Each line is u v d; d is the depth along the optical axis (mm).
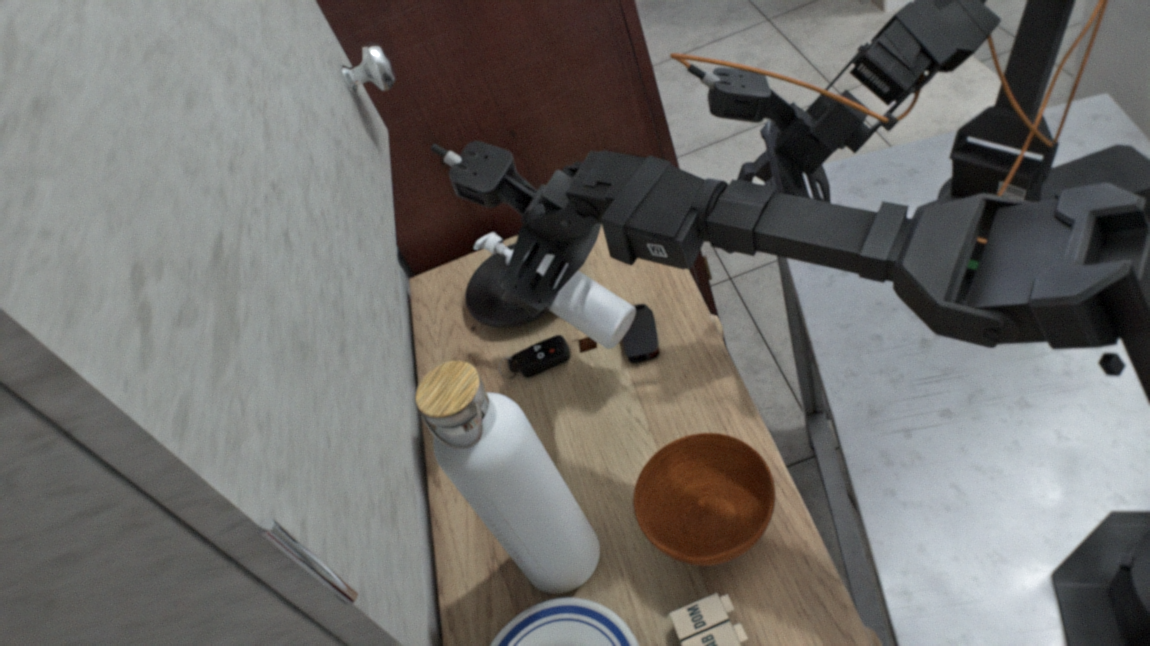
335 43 544
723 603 630
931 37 638
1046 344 866
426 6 876
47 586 224
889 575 758
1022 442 803
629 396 827
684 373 825
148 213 231
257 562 239
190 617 249
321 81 472
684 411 793
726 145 2426
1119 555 698
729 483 708
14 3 204
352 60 899
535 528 624
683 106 2636
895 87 639
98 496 203
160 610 243
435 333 988
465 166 692
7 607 227
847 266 525
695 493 717
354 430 323
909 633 719
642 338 854
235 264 274
